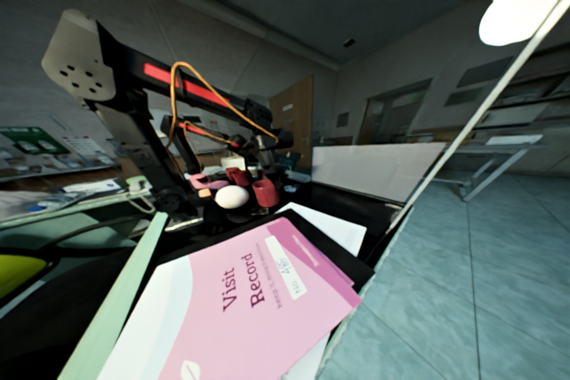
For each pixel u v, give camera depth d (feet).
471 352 1.335
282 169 0.927
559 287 1.776
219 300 0.452
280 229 0.792
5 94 3.408
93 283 1.391
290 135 1.030
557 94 4.516
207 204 1.372
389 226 0.797
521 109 4.901
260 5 4.307
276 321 0.385
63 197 1.895
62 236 1.527
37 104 3.713
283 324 0.377
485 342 1.388
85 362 0.385
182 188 0.897
